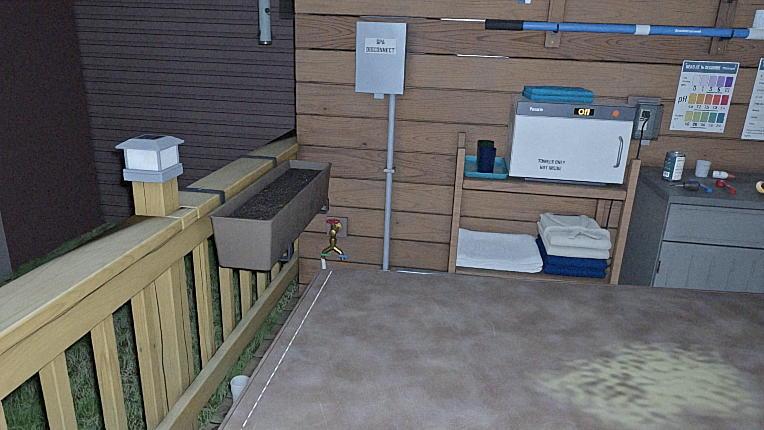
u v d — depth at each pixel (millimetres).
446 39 2273
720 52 2123
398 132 2425
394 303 983
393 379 764
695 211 1895
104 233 1344
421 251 2588
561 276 2153
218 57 4394
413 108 2382
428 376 771
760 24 2016
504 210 2466
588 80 2242
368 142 2459
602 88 2244
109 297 1205
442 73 2318
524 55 2248
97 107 4691
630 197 1981
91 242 1286
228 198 1776
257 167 2035
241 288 2167
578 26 2113
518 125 2005
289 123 4480
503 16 2213
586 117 1963
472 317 933
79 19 4471
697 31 2058
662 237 1951
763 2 2065
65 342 1076
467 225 2514
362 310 958
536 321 921
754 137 2216
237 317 3423
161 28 4388
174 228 1436
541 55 2238
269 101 4457
